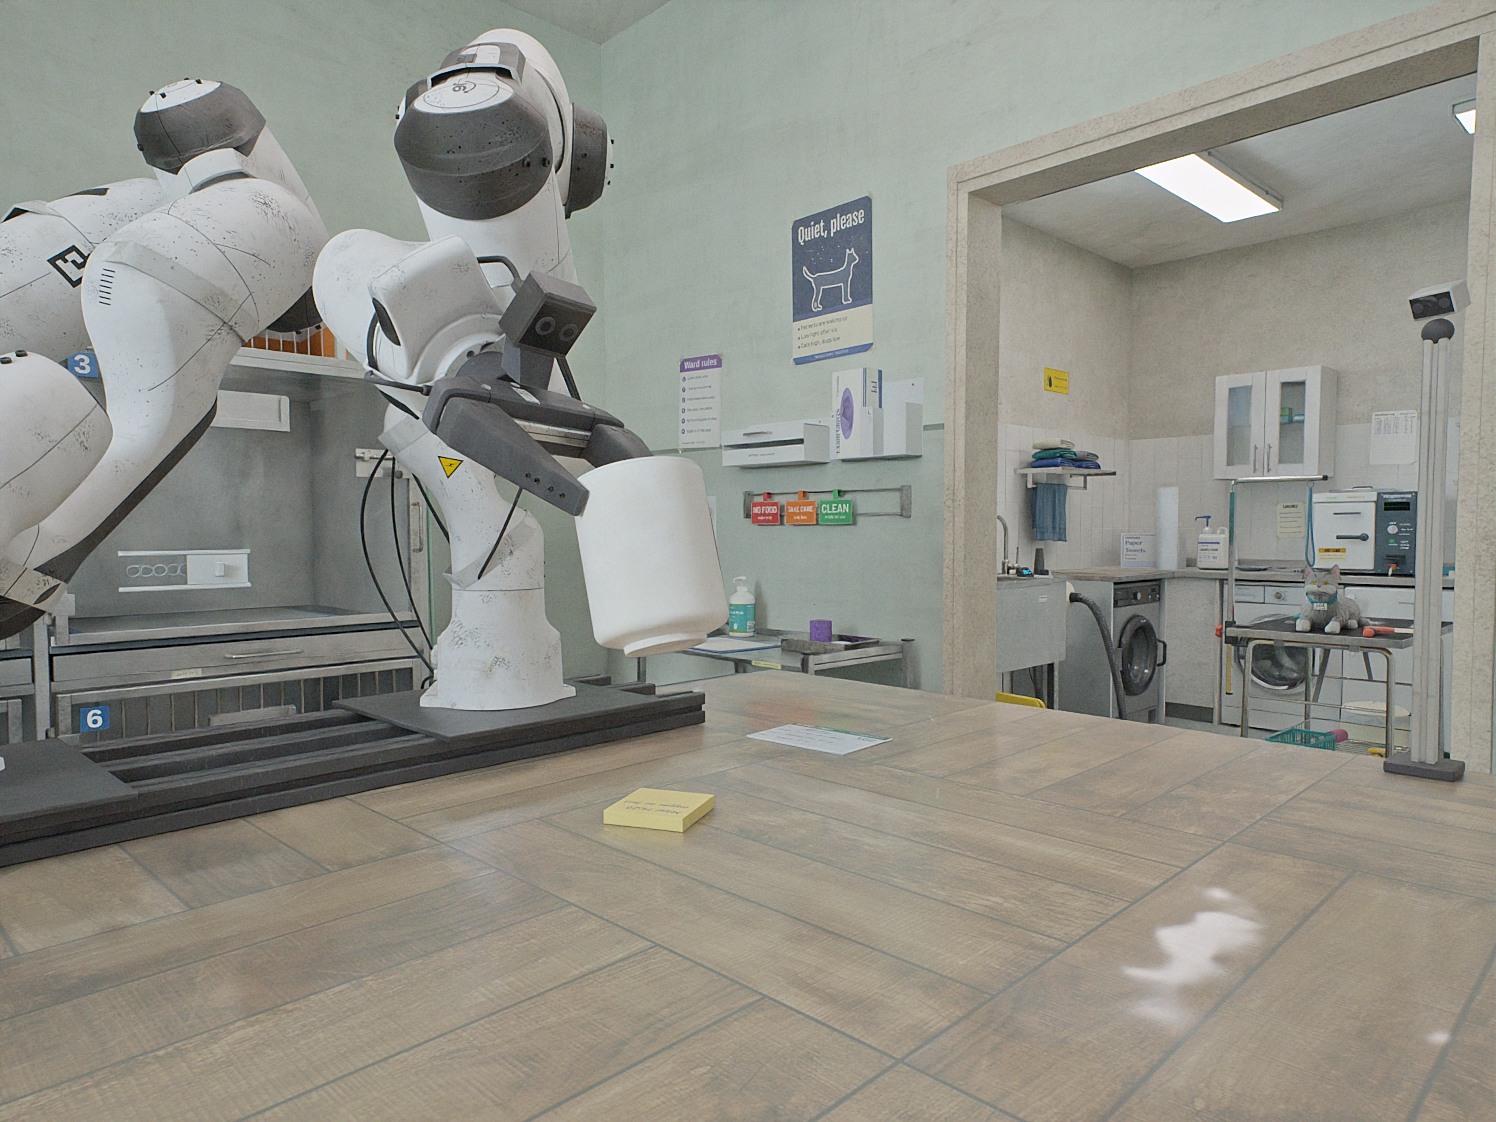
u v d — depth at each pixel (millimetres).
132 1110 440
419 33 2996
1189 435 6246
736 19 2959
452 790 954
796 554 2847
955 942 605
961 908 658
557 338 589
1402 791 954
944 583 2460
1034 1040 492
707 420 3113
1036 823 845
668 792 899
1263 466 5657
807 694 1488
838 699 1445
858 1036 494
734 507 3035
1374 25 1765
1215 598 5596
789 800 914
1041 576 4572
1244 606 5510
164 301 711
